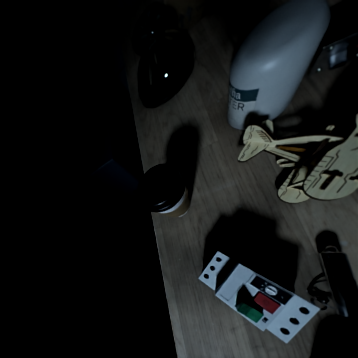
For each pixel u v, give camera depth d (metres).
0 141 0.828
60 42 0.497
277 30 0.129
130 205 1.191
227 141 0.218
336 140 0.121
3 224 1.091
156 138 0.303
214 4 0.213
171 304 0.231
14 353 1.103
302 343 0.146
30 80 0.584
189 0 0.259
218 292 0.144
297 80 0.148
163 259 0.251
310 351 0.142
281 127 0.182
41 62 0.538
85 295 1.676
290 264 0.159
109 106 0.511
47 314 2.139
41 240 2.696
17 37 0.475
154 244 1.227
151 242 1.248
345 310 0.118
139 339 1.176
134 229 1.385
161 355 1.051
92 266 1.680
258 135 0.156
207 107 0.245
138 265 1.293
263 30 0.136
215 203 0.215
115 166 0.466
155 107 0.317
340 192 0.112
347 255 0.128
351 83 0.153
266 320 0.122
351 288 0.119
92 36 0.494
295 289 0.154
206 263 0.210
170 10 0.269
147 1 0.397
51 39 0.488
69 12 0.441
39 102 0.664
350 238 0.138
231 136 0.215
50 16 0.444
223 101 0.231
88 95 0.588
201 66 0.264
